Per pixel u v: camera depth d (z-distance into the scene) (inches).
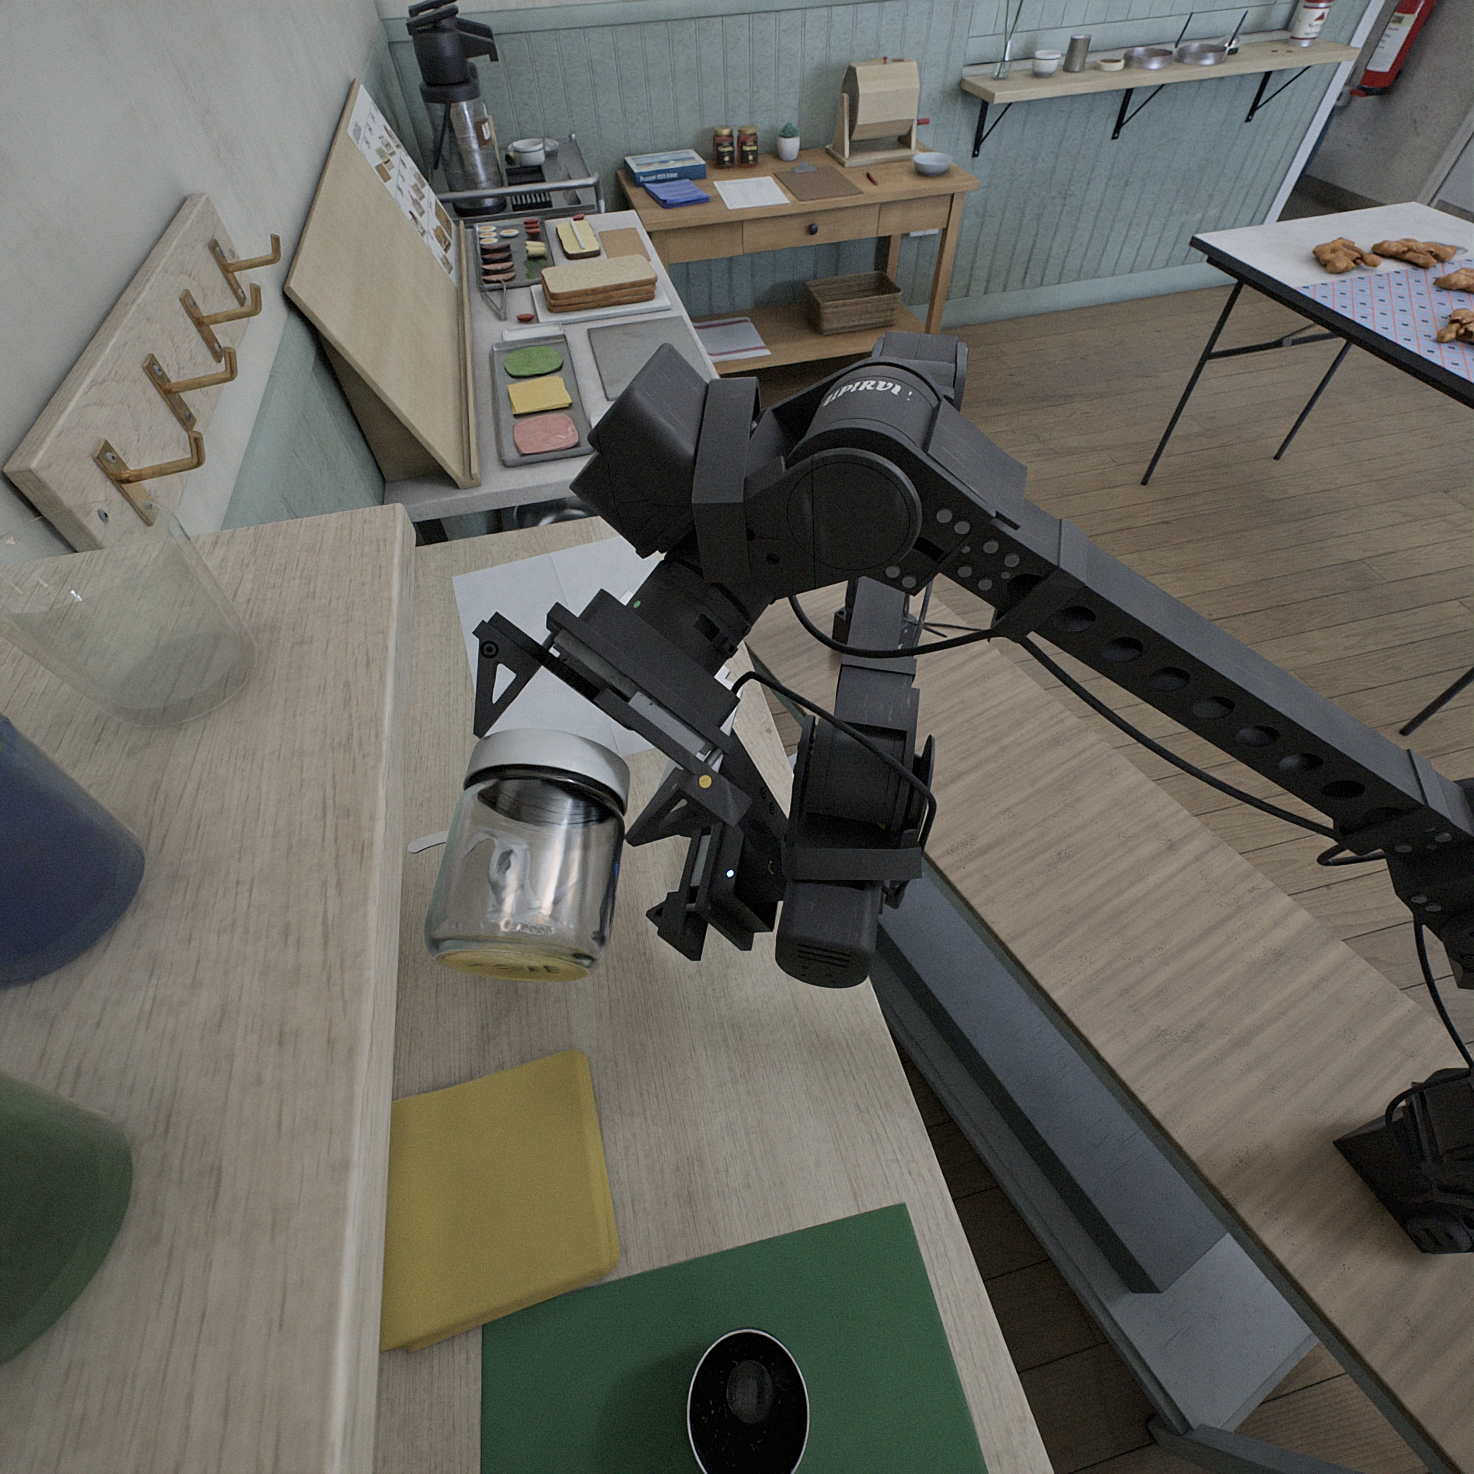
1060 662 81.98
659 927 18.78
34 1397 6.14
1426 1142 24.25
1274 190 131.96
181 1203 6.96
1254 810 69.25
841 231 99.45
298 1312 6.42
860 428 10.18
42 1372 6.24
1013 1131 47.68
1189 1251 40.57
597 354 54.60
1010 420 114.73
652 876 29.39
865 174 100.76
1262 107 120.93
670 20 95.09
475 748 13.44
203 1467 5.84
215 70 33.22
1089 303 139.29
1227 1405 39.63
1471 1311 24.92
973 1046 47.55
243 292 28.40
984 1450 18.91
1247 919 33.64
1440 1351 24.31
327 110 52.48
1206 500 99.99
